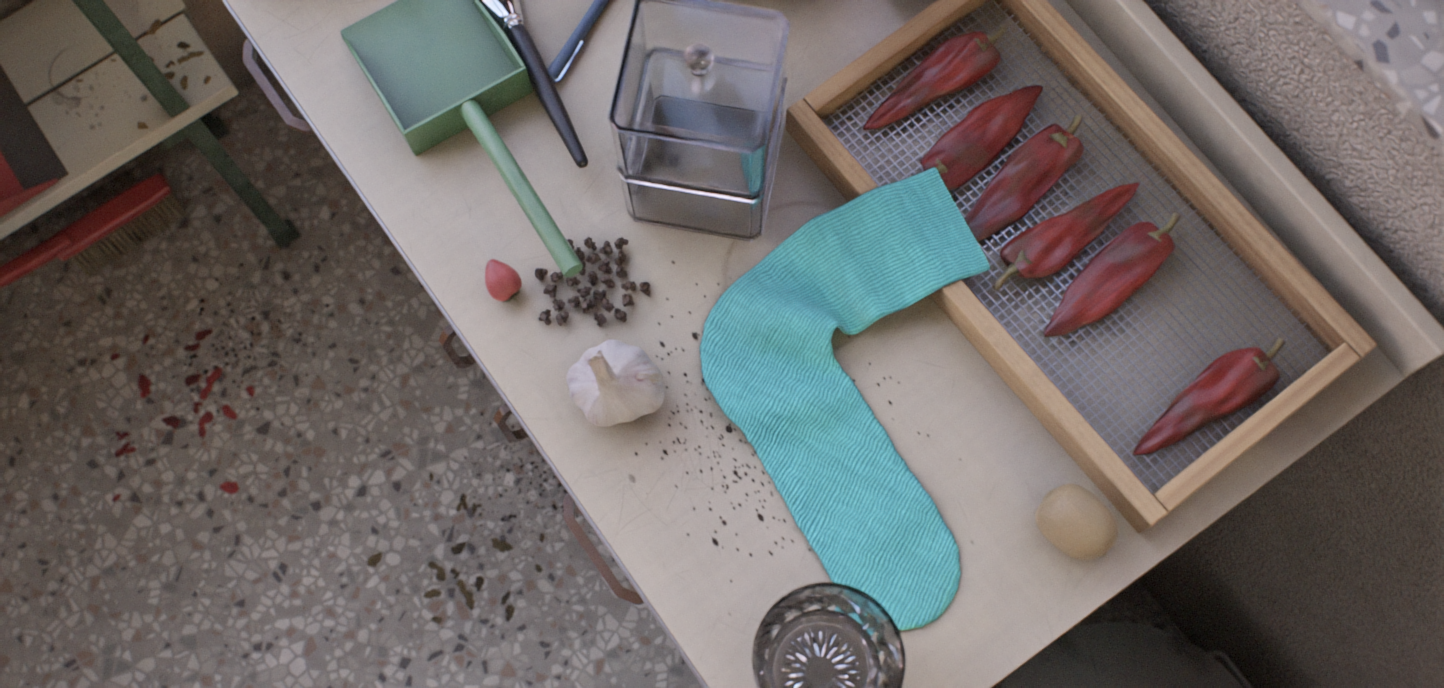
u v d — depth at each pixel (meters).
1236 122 0.899
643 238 0.940
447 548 1.693
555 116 0.941
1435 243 0.843
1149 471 0.878
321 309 1.783
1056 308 0.920
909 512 0.876
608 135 0.962
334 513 1.708
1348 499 1.119
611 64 0.977
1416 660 1.182
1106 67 0.935
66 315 1.788
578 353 0.918
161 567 1.694
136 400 1.754
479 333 0.924
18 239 1.819
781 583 0.873
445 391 1.749
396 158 0.960
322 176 1.835
